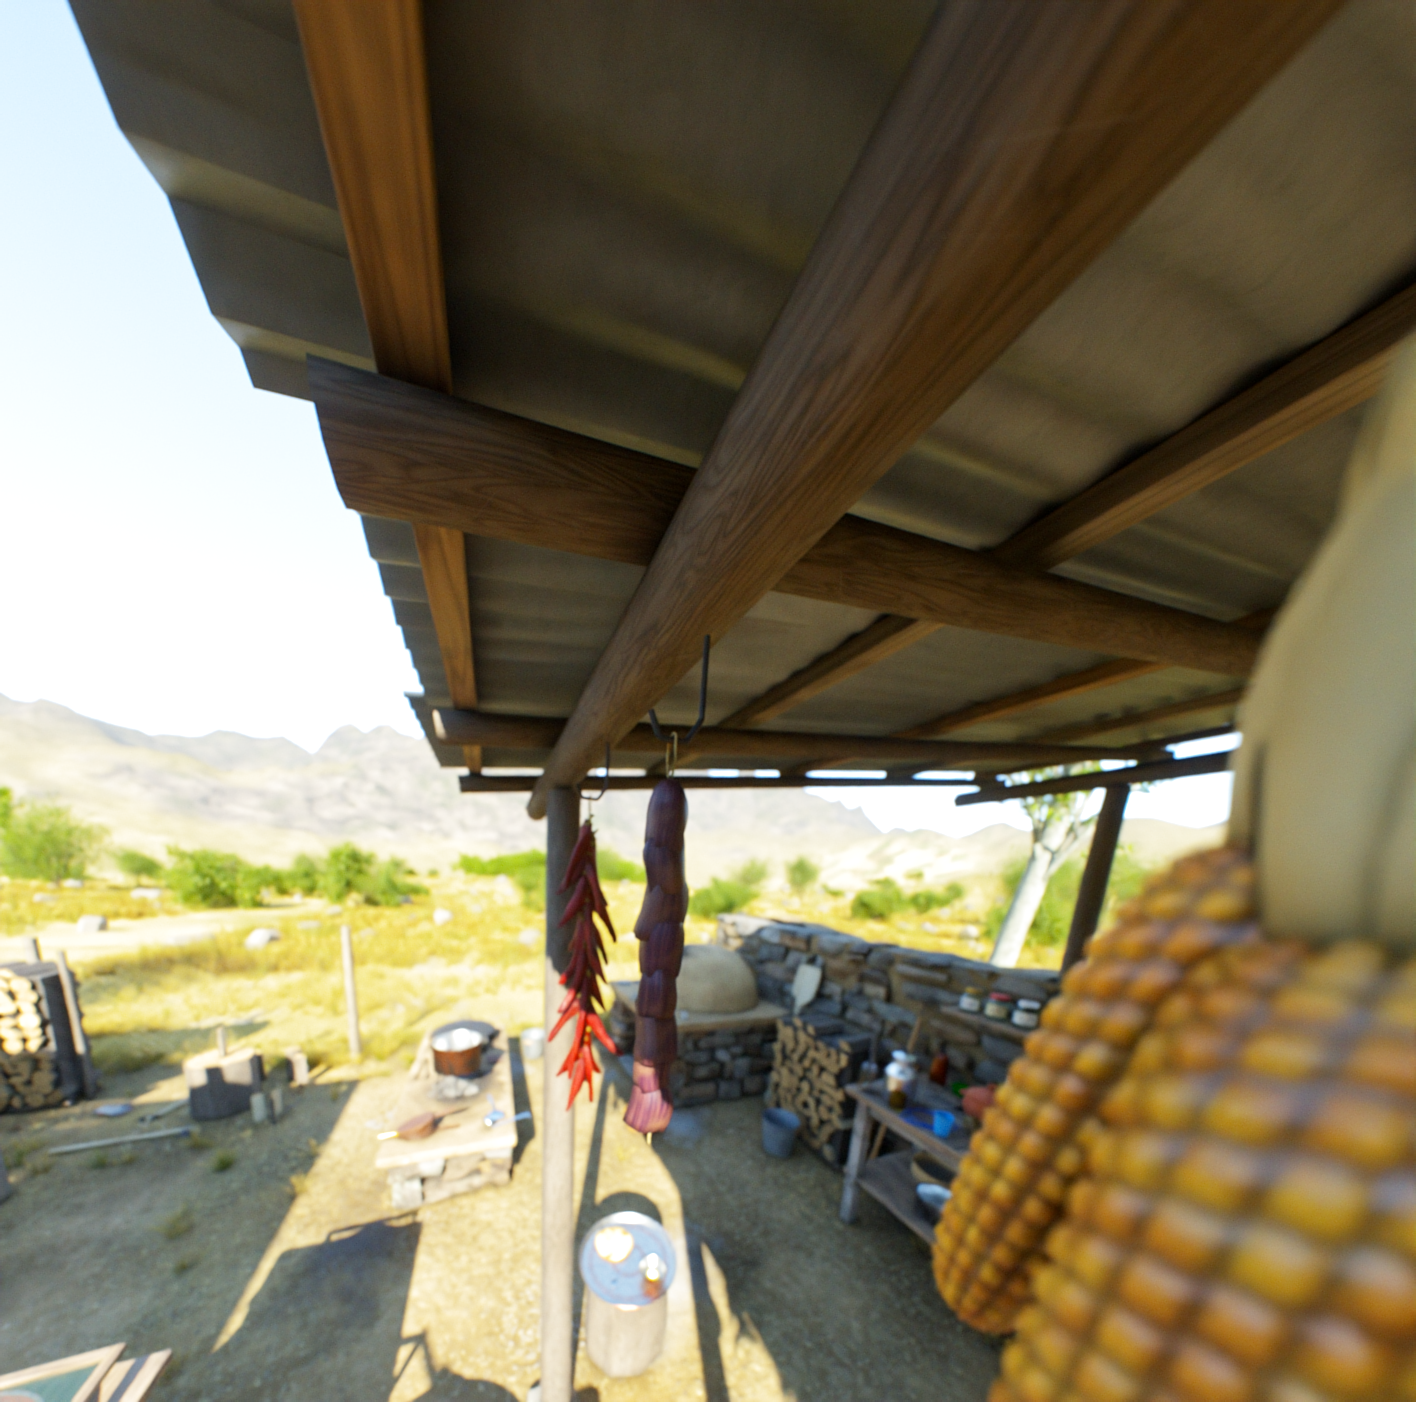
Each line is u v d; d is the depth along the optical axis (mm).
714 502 271
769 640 778
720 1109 3437
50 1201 2238
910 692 1099
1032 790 2132
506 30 196
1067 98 118
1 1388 864
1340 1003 61
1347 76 229
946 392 185
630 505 344
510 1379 1549
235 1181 2436
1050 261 145
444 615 566
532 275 276
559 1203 1224
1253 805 80
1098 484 468
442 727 873
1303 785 70
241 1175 2484
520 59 202
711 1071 3466
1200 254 290
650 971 392
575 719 689
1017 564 505
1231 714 1537
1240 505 538
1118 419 409
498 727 907
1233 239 282
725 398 372
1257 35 106
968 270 149
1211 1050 70
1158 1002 88
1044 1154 106
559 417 366
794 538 265
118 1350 932
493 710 1037
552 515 337
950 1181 2273
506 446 304
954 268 150
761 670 924
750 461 237
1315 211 277
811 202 254
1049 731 1638
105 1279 1844
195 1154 2641
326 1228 2151
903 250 152
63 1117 2945
